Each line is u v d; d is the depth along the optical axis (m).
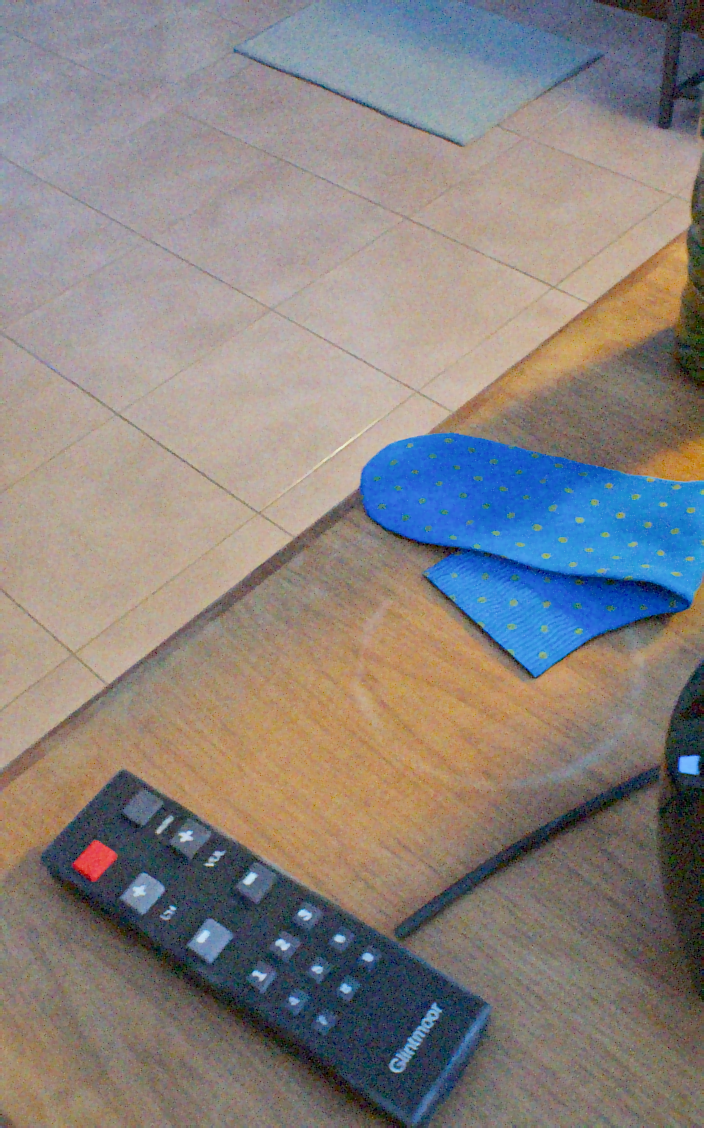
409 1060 0.402
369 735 0.509
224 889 0.448
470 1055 0.412
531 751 0.497
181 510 1.669
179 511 1.668
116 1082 0.426
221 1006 0.440
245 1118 0.414
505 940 0.446
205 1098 0.419
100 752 0.517
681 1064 0.411
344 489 1.664
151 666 0.546
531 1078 0.413
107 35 2.639
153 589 1.579
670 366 0.641
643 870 0.458
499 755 0.497
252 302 1.961
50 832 0.494
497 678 0.522
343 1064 0.403
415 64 2.408
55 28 2.687
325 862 0.473
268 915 0.440
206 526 1.644
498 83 2.324
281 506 1.655
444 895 0.454
